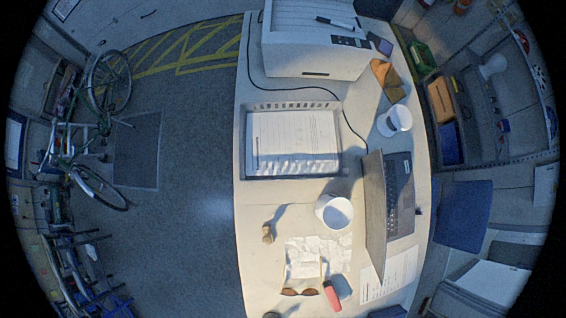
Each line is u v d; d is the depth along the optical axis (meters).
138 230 1.214
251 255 0.519
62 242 0.468
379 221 0.357
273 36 0.420
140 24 1.263
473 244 0.426
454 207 0.670
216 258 1.204
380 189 0.349
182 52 1.500
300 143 0.570
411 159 0.554
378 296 0.481
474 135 0.908
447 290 0.881
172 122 1.377
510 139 0.496
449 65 1.168
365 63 0.483
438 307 0.866
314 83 0.612
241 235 0.530
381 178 0.337
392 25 1.606
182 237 1.225
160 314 1.037
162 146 1.343
